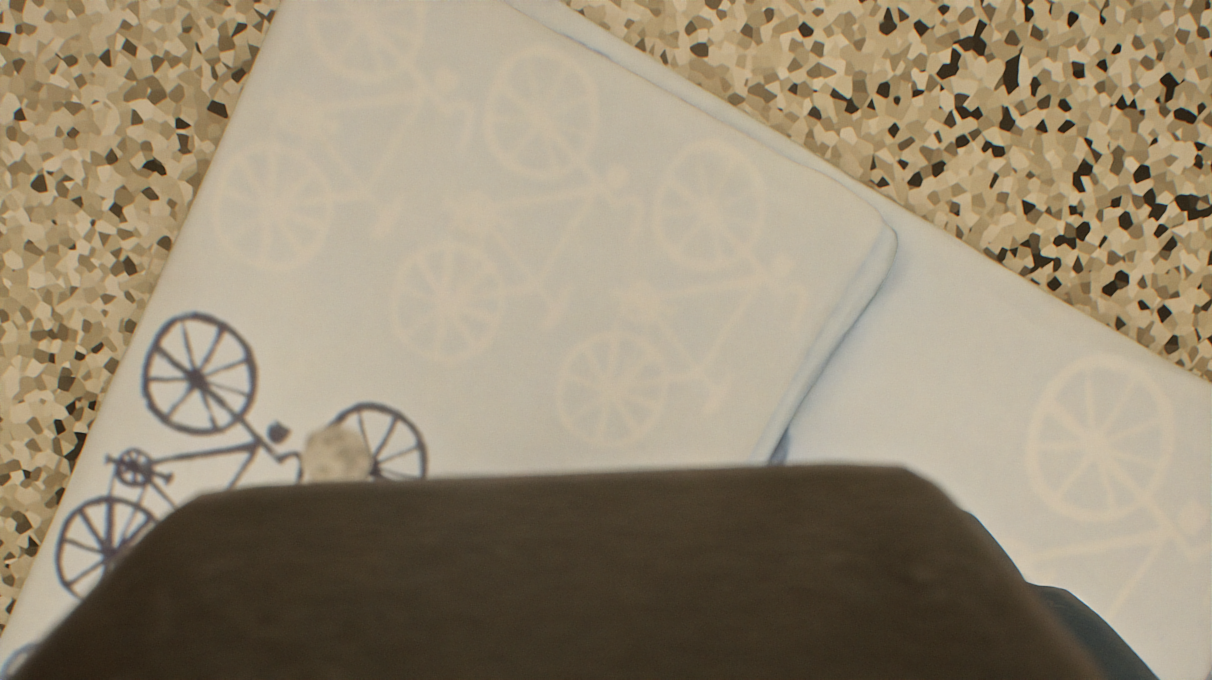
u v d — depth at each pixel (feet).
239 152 0.616
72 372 0.690
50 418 0.693
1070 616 0.286
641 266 0.647
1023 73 0.687
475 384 0.656
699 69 0.679
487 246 0.642
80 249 0.679
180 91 0.668
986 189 0.697
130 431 0.638
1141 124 0.695
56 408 0.692
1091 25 0.685
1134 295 0.710
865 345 0.677
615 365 0.655
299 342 0.641
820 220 0.635
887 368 0.677
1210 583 0.696
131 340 0.640
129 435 0.639
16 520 0.701
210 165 0.622
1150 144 0.697
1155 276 0.709
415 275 0.642
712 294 0.648
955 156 0.693
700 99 0.652
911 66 0.684
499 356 0.654
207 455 0.645
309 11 0.607
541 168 0.634
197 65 0.667
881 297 0.671
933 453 0.683
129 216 0.678
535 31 0.621
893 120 0.688
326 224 0.630
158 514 0.648
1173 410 0.685
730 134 0.632
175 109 0.670
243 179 0.618
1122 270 0.707
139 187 0.675
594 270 0.647
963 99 0.688
